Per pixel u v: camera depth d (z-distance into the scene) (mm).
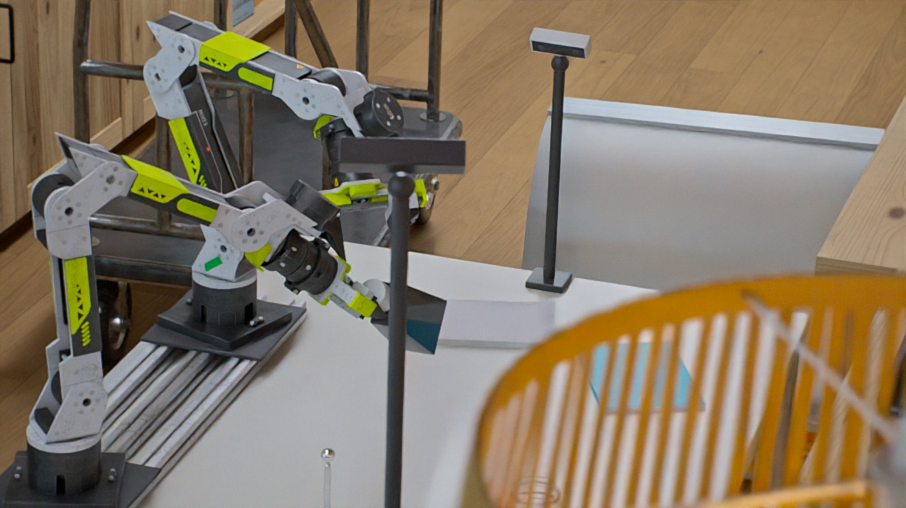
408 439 3649
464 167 2587
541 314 4019
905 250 4267
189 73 3776
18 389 5579
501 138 7041
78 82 5408
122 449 3542
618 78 7512
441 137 6209
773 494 1013
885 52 7804
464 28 7875
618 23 7968
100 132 6572
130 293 5717
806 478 3409
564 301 4092
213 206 3321
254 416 3697
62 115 6358
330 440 3639
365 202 3652
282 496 3488
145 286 6085
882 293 1200
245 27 7501
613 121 5417
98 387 3342
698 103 7344
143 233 5510
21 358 5716
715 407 1223
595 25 7943
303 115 3655
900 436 1024
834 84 7528
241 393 3762
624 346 3923
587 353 1159
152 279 5478
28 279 6099
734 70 7610
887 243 4291
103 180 3238
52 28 6234
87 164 3225
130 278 5489
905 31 7992
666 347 3924
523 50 7709
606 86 7447
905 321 3867
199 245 5572
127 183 3259
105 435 3630
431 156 2583
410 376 3831
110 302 5588
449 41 7760
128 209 5740
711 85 7485
